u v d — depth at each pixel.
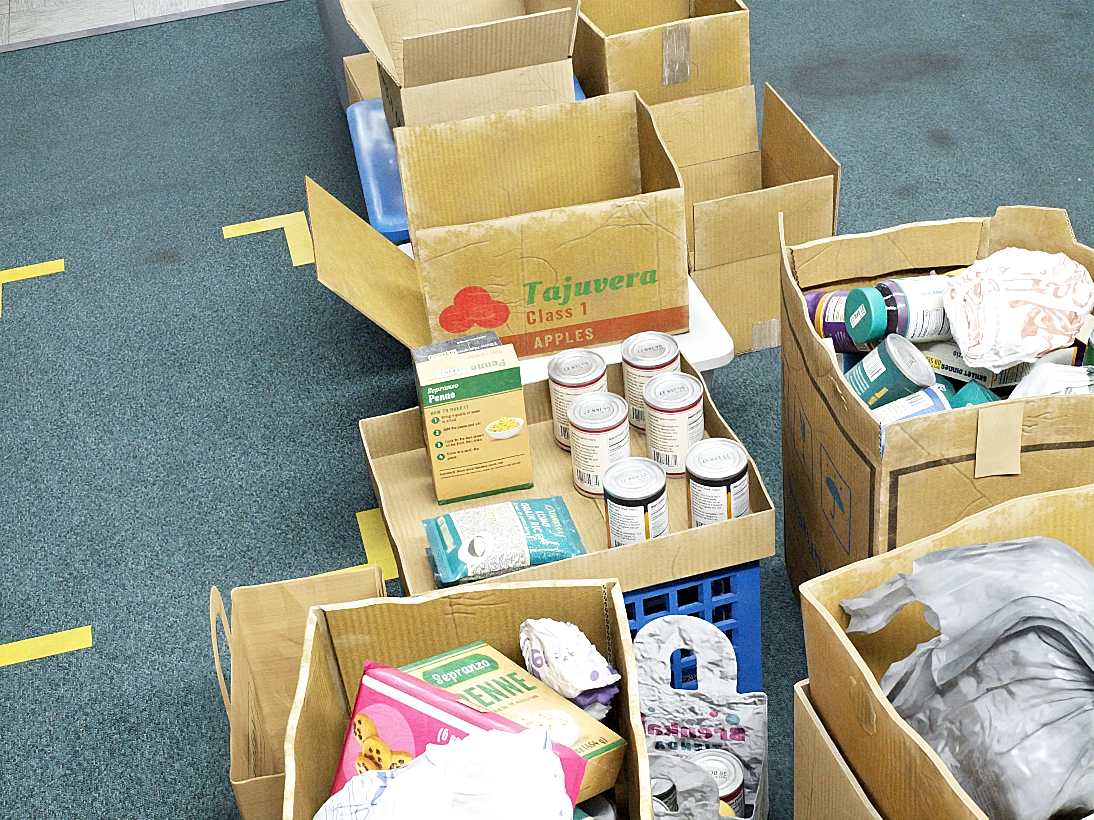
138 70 4.115
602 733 1.652
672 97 3.159
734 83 3.172
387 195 2.925
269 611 2.152
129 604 2.635
